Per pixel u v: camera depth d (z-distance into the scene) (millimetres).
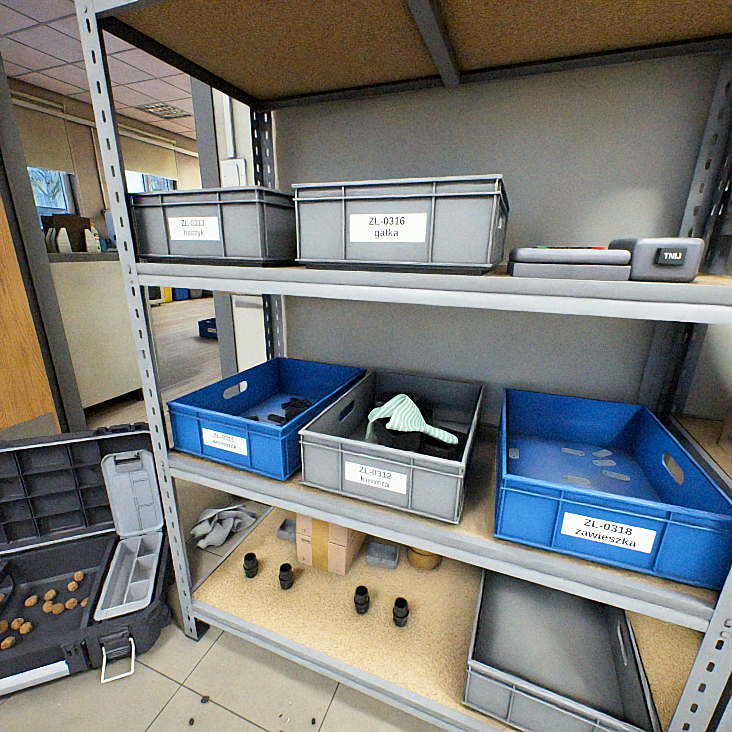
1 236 1513
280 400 1081
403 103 903
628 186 793
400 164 944
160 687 850
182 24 628
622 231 818
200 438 777
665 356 801
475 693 702
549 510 545
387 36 654
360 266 555
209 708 813
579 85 777
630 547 521
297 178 1051
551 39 655
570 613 895
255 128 971
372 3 566
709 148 688
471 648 706
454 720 700
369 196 511
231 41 678
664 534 497
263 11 590
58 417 1834
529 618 882
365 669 781
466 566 1038
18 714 798
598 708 710
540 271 471
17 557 1041
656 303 413
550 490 536
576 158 812
